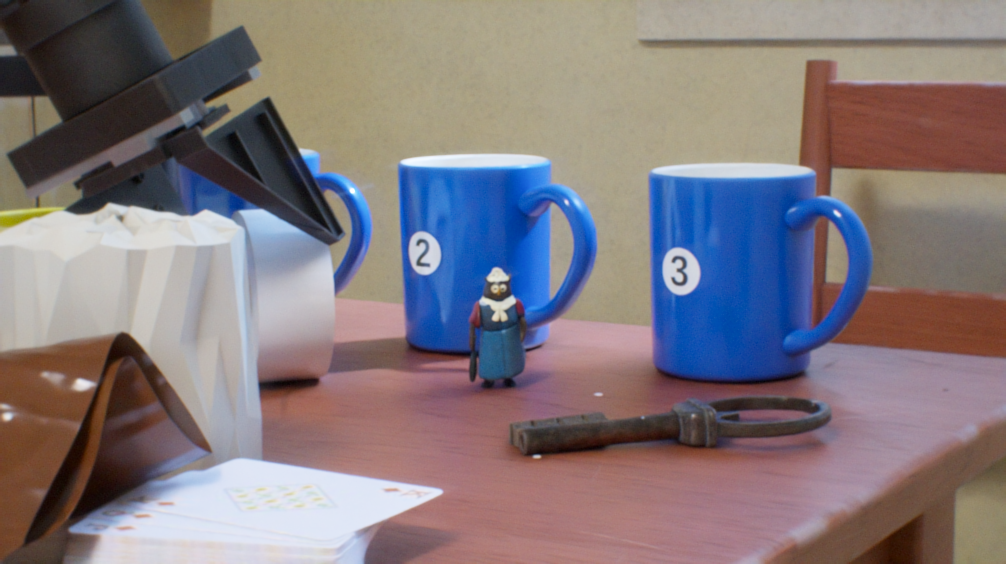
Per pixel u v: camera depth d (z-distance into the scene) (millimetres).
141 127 764
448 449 720
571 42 1754
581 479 670
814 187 844
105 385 564
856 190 1612
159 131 761
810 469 679
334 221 834
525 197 905
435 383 850
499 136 1813
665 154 1713
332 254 1950
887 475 670
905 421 755
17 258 626
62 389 560
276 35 1954
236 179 777
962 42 1542
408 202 919
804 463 688
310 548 533
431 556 577
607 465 690
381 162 1898
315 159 1001
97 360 567
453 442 732
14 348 635
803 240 837
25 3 764
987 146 1377
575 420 726
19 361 568
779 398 752
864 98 1424
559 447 708
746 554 574
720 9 1649
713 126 1682
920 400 795
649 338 958
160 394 602
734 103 1667
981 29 1519
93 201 820
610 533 600
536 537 596
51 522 533
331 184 981
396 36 1867
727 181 819
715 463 690
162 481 611
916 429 740
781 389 823
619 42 1725
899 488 670
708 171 893
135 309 619
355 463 699
